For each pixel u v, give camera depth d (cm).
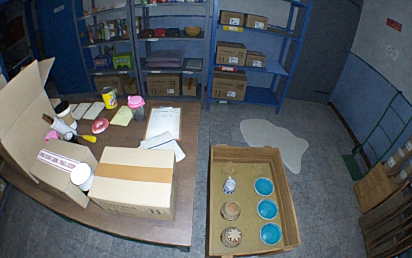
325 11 150.3
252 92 229.8
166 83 200.1
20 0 99.6
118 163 44.3
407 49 72.3
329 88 234.5
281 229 90.7
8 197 83.0
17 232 62.5
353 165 159.4
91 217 42.3
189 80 218.2
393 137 113.5
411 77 76.4
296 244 67.6
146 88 225.5
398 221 52.1
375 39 126.4
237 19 149.2
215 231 90.8
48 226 86.3
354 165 159.3
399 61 91.9
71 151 44.8
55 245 76.4
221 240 81.4
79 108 82.6
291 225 80.8
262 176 119.2
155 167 44.7
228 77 195.4
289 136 191.6
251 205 104.3
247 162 129.5
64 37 165.4
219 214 99.3
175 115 81.9
